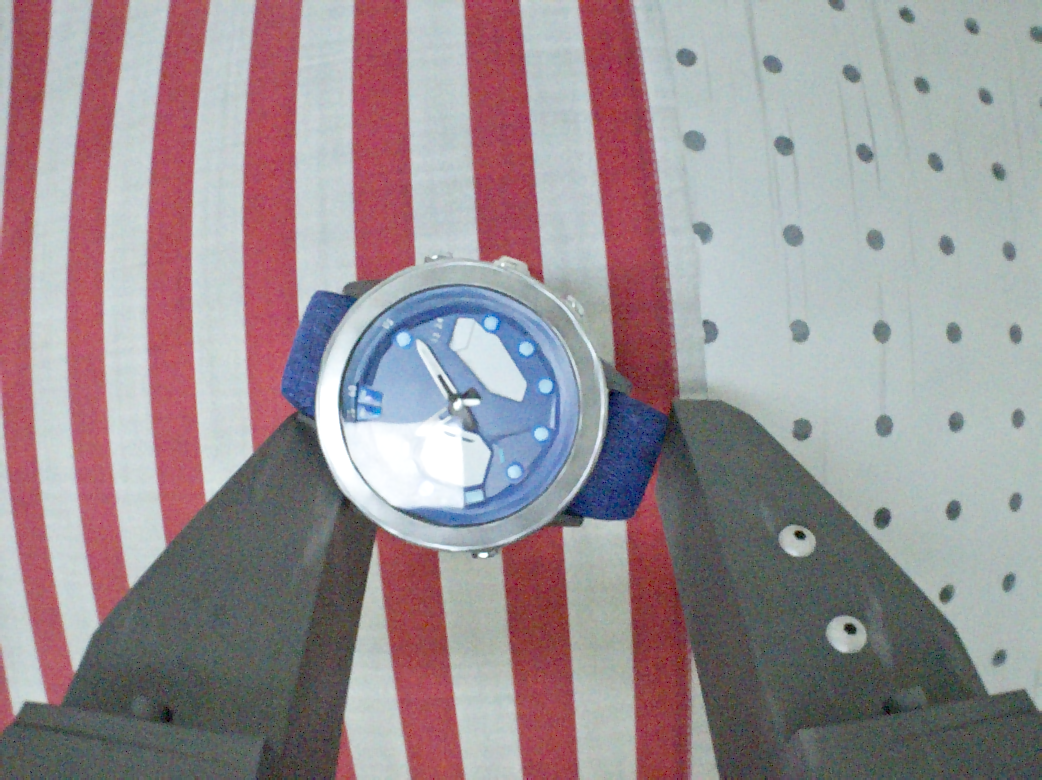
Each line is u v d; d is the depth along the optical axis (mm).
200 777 54
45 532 155
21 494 155
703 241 165
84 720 57
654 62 153
